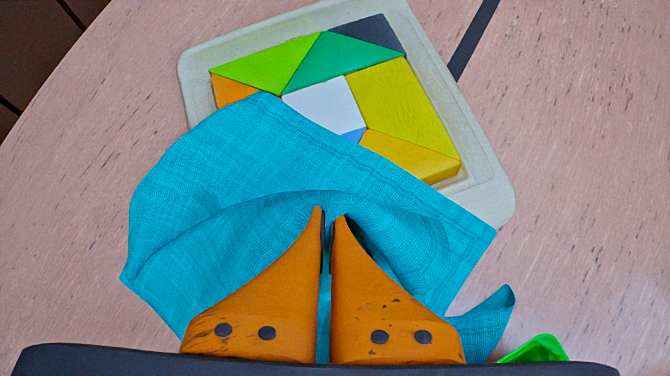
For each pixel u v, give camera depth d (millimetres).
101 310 266
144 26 338
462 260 252
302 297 121
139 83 319
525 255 254
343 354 105
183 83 303
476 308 246
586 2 310
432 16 315
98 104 317
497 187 248
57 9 456
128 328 261
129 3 349
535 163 272
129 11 346
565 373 88
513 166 273
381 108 260
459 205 247
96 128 311
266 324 108
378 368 90
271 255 190
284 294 120
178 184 259
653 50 292
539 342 192
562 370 89
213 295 214
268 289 121
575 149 272
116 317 264
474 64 299
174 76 318
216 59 304
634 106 278
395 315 113
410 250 169
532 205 264
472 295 250
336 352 108
